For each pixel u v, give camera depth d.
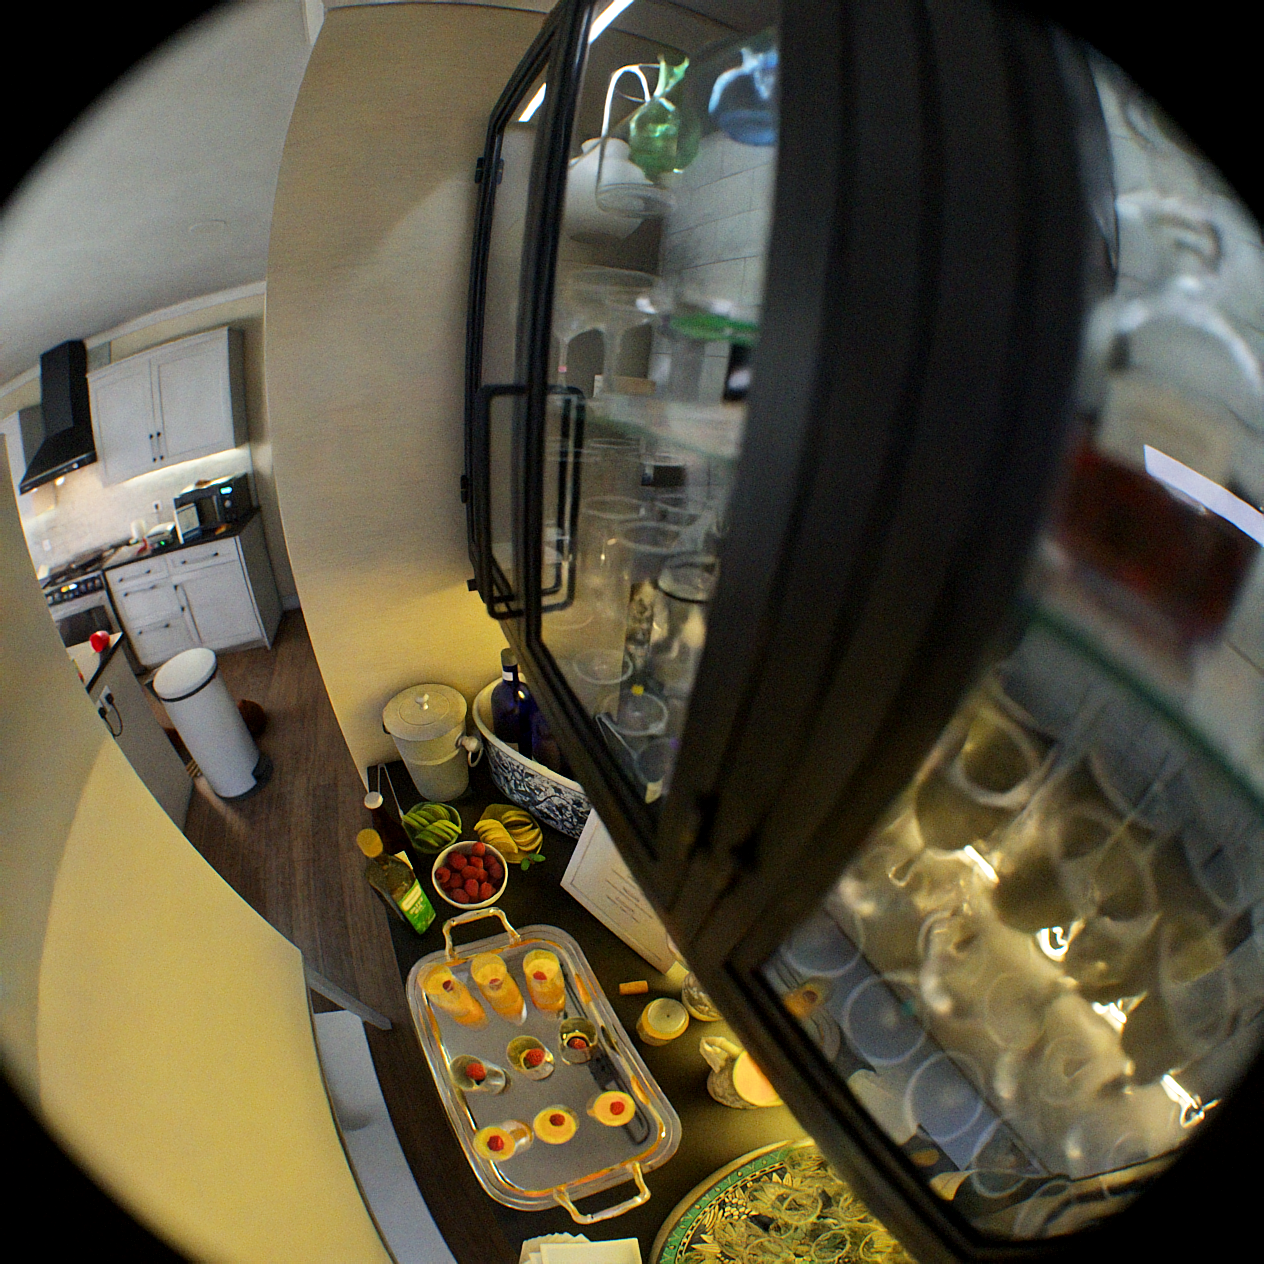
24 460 1.056
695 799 0.213
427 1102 0.850
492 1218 0.530
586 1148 0.372
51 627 0.232
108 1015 0.134
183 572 2.101
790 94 0.073
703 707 0.206
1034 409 0.066
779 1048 0.182
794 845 0.162
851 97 0.057
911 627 0.107
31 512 1.255
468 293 0.565
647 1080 0.470
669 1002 0.515
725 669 0.187
